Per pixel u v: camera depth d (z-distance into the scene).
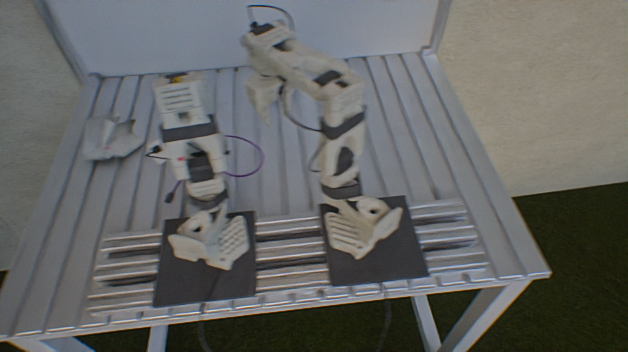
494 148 1.458
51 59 0.954
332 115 0.479
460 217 0.675
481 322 0.808
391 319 1.412
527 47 1.131
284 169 0.767
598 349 1.339
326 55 0.517
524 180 1.648
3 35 0.896
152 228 0.689
